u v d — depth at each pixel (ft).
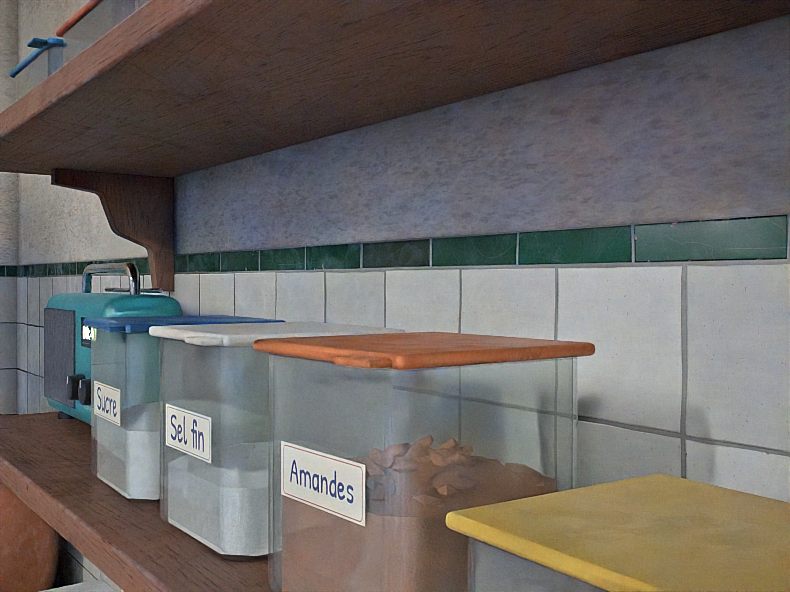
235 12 1.431
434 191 2.242
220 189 3.325
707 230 1.574
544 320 1.909
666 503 1.155
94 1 2.330
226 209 3.281
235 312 3.197
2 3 6.050
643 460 1.692
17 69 3.077
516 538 1.001
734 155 1.540
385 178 2.423
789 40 1.455
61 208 5.185
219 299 3.312
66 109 2.237
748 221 1.507
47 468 2.527
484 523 1.057
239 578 1.591
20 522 4.541
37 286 5.631
